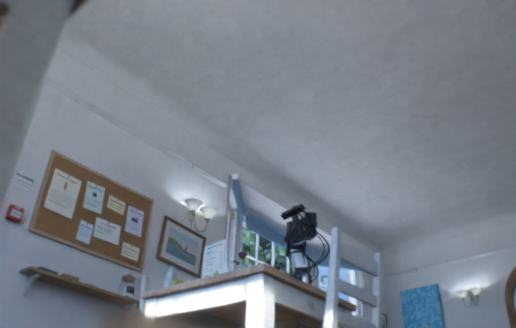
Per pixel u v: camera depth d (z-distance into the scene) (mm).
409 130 4397
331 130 4437
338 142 4601
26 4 602
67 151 3216
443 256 6207
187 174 4120
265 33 3436
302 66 3720
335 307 1632
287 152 4777
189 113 4262
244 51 3598
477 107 4069
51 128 3169
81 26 3401
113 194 3401
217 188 4382
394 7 3186
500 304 5457
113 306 3104
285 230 5682
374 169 5008
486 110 4100
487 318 5485
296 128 4426
